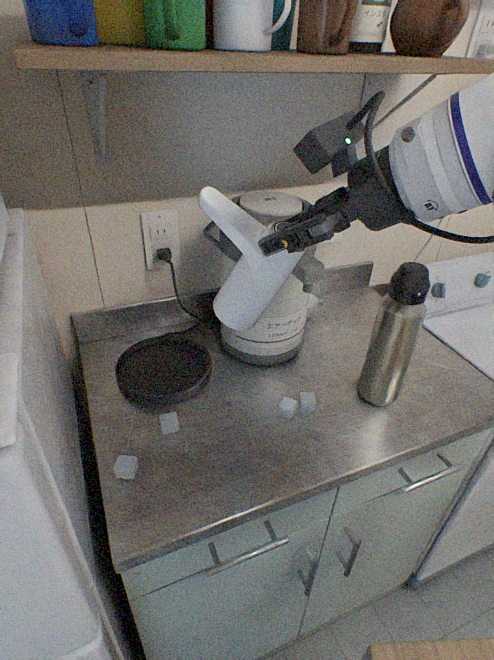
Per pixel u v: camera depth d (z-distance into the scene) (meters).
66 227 0.746
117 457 0.647
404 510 0.909
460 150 0.336
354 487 0.745
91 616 0.468
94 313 0.845
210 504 0.590
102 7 0.541
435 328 1.005
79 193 0.723
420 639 1.198
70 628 0.450
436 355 0.888
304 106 0.796
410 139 0.353
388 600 1.276
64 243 0.760
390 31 0.670
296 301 0.767
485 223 1.192
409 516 0.943
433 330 0.999
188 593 0.716
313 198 0.917
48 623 0.427
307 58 0.538
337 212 0.422
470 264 1.105
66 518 0.447
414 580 1.256
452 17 0.618
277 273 0.512
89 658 0.506
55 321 0.793
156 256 0.836
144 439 0.677
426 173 0.358
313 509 0.728
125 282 0.850
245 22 0.544
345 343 0.909
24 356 0.397
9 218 0.630
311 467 0.647
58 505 0.430
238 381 0.797
